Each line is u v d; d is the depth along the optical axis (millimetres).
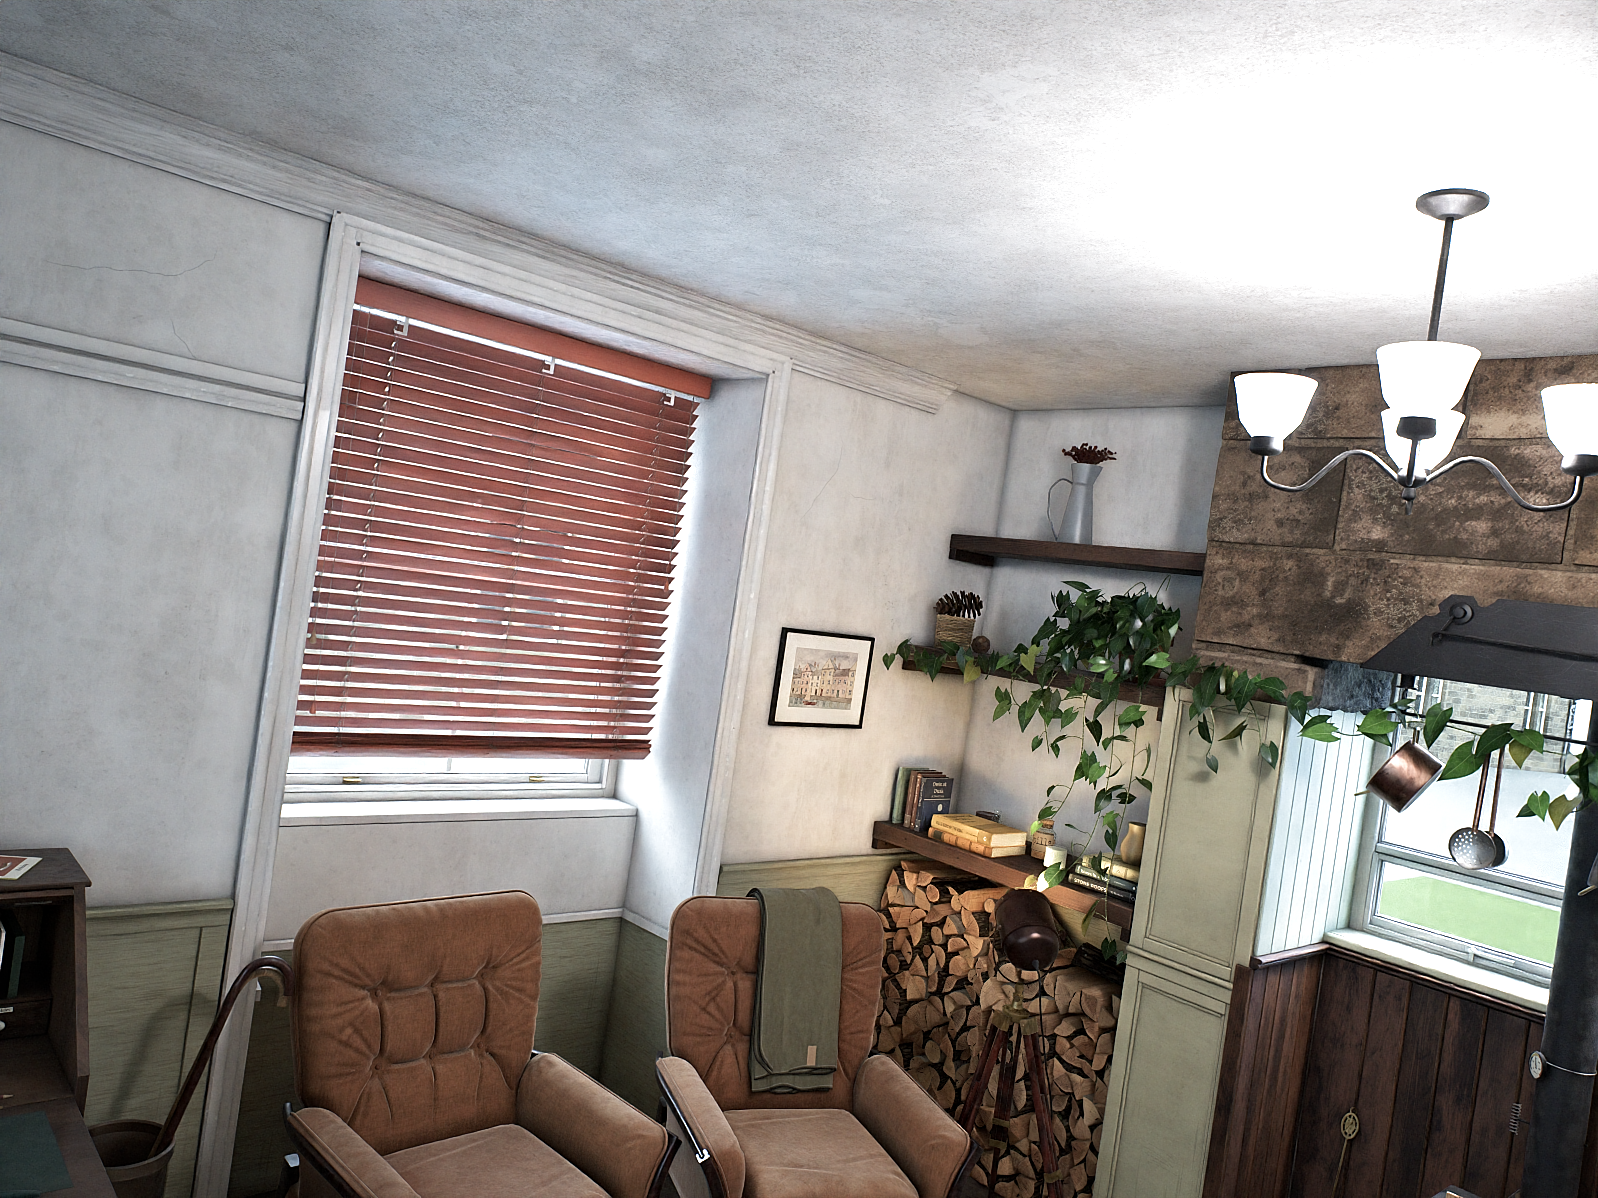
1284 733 3115
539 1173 2674
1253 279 2492
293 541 2723
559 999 3757
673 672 3827
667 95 1970
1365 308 2581
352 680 3169
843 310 3280
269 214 2640
